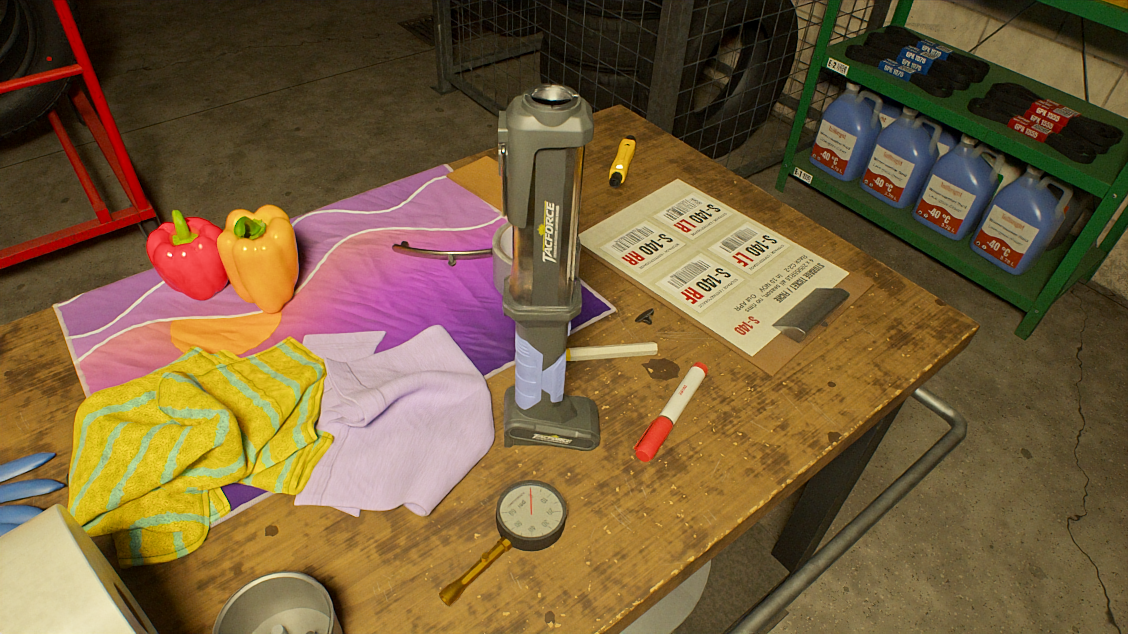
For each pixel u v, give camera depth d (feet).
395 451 2.119
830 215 7.840
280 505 2.050
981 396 6.006
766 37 8.480
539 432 2.161
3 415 2.226
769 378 2.493
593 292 2.773
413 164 8.197
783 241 3.042
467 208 3.135
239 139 8.440
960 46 7.344
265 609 1.770
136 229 7.127
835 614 4.582
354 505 2.036
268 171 7.973
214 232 2.528
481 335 2.576
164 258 2.440
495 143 8.609
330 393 2.318
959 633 4.515
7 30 7.592
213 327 2.544
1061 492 5.330
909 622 4.559
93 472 1.934
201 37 10.485
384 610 1.845
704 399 2.411
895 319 2.744
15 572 1.297
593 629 1.834
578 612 1.865
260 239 2.408
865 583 4.745
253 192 7.669
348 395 2.206
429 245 2.935
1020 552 4.951
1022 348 6.454
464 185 3.237
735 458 2.242
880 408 2.423
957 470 5.442
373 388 2.205
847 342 2.640
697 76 7.382
